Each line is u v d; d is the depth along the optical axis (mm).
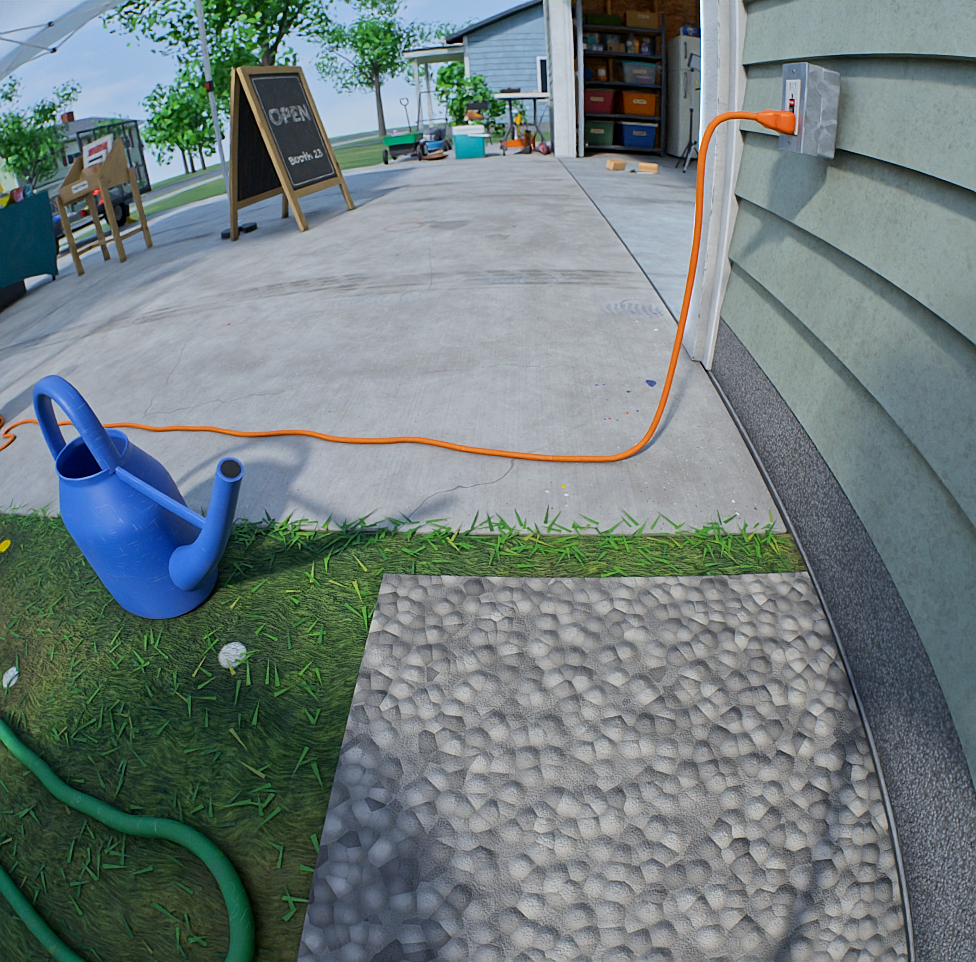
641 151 5680
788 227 567
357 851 355
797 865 300
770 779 367
